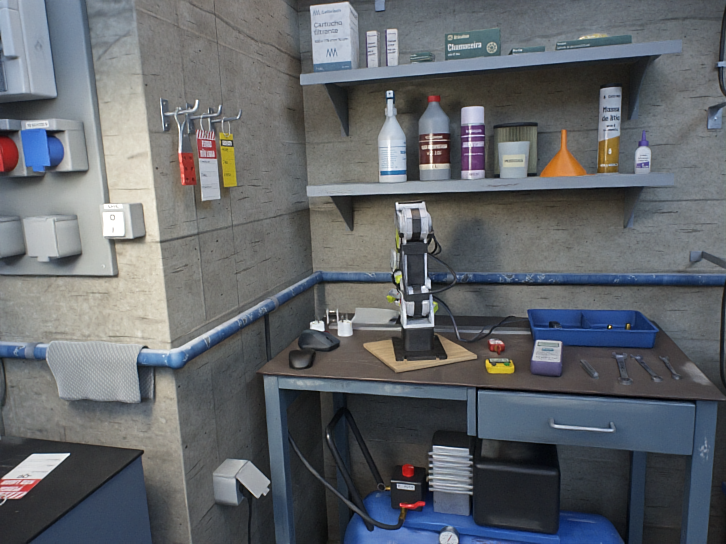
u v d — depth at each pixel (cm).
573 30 158.1
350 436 200.2
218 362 129.8
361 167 181.0
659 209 160.9
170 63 110.7
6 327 121.4
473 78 167.3
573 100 161.4
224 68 131.6
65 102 104.9
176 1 112.5
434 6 166.4
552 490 139.0
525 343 148.8
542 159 166.5
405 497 154.3
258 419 150.8
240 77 139.4
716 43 149.9
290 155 171.6
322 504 203.5
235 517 138.4
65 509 88.8
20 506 90.1
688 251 160.9
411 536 151.7
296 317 177.3
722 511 171.8
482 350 144.6
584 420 117.4
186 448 117.1
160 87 107.6
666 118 156.2
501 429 122.4
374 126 177.5
